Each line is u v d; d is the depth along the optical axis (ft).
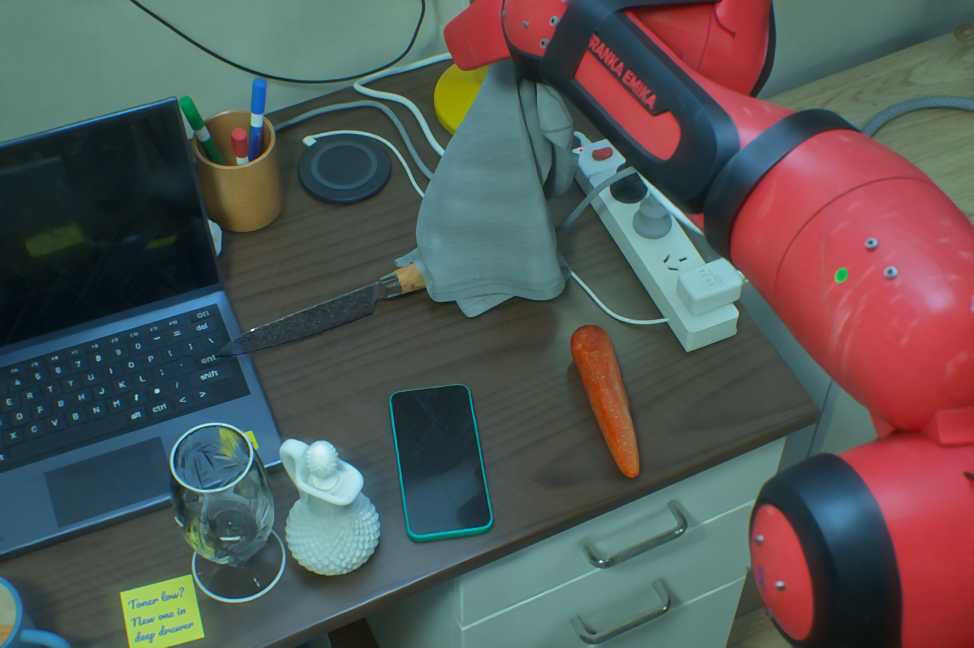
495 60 3.674
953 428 2.450
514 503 4.374
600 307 4.809
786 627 2.473
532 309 4.802
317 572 4.182
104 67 4.940
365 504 4.204
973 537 2.370
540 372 4.654
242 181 4.782
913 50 6.692
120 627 4.129
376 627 6.471
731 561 5.329
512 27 3.172
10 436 4.445
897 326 2.410
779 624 2.503
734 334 4.731
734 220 2.726
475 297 4.749
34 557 4.256
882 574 2.340
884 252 2.476
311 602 4.179
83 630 4.122
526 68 3.173
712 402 4.592
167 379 4.574
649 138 2.827
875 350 2.436
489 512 4.318
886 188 2.574
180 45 5.014
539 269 4.596
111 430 4.460
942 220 2.516
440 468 4.405
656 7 3.128
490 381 4.632
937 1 6.754
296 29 5.190
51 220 4.419
